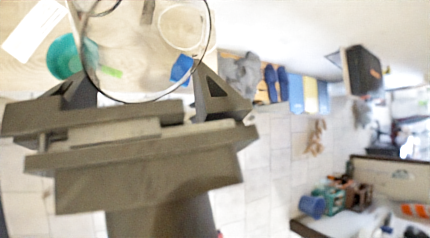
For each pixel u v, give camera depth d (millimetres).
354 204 2053
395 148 2655
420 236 1036
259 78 1044
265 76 1194
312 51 1053
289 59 1216
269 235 1826
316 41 909
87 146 65
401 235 1228
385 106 3858
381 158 2197
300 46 990
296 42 940
